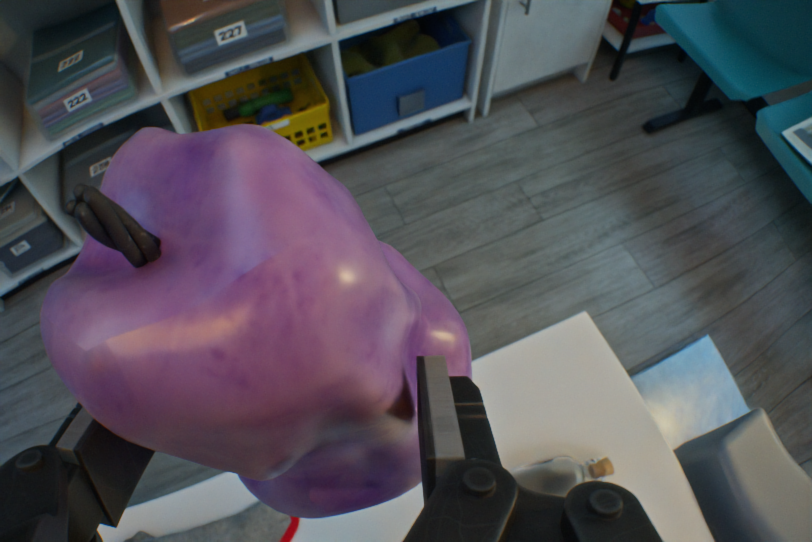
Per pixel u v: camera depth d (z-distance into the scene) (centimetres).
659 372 128.8
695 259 153.5
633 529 6.5
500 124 180.2
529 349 46.2
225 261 7.9
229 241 8.0
